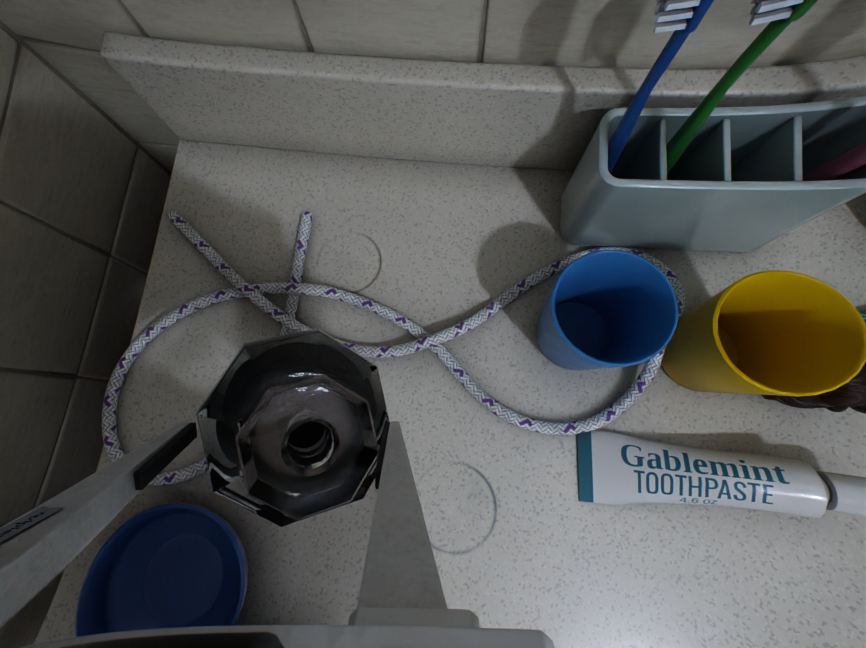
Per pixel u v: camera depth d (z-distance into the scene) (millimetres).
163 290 379
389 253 374
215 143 404
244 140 392
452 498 332
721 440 330
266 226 385
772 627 307
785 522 317
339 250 377
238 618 325
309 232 376
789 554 314
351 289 369
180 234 388
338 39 304
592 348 344
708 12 262
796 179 271
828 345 272
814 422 329
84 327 417
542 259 365
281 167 396
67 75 381
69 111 386
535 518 326
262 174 395
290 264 377
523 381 346
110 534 341
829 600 309
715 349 263
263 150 400
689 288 353
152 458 141
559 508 326
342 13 285
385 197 384
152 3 300
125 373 361
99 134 414
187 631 62
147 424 356
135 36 321
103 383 446
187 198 395
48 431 395
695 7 191
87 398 429
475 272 366
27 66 356
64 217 387
